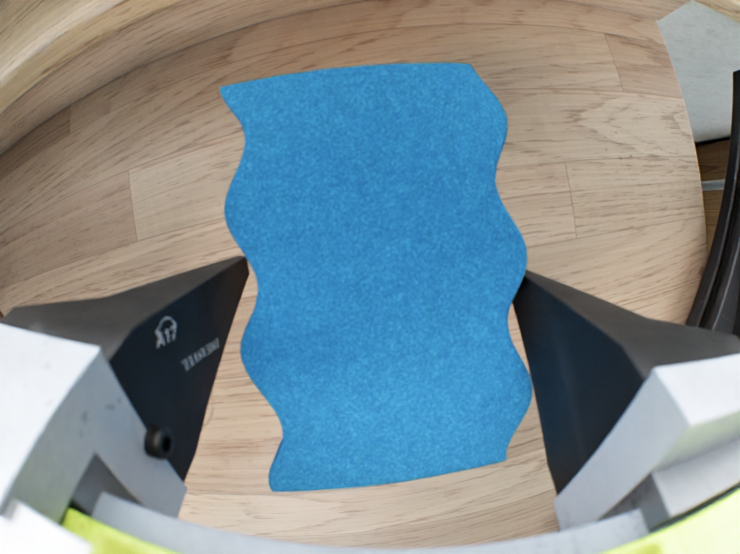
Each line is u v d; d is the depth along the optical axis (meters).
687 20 0.146
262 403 0.174
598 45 0.147
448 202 0.082
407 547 0.189
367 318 0.083
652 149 0.155
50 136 0.152
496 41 0.149
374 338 0.083
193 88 0.152
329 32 0.149
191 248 0.163
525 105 0.154
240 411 0.175
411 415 0.084
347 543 0.188
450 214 0.082
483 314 0.084
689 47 0.189
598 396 0.050
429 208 0.082
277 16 0.144
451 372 0.084
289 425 0.083
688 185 0.158
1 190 0.156
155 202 0.160
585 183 0.159
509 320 0.168
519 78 0.152
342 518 0.185
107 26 0.091
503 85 0.152
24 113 0.127
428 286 0.083
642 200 0.160
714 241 0.159
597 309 0.062
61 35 0.081
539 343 0.077
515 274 0.084
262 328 0.082
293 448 0.084
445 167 0.082
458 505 0.184
